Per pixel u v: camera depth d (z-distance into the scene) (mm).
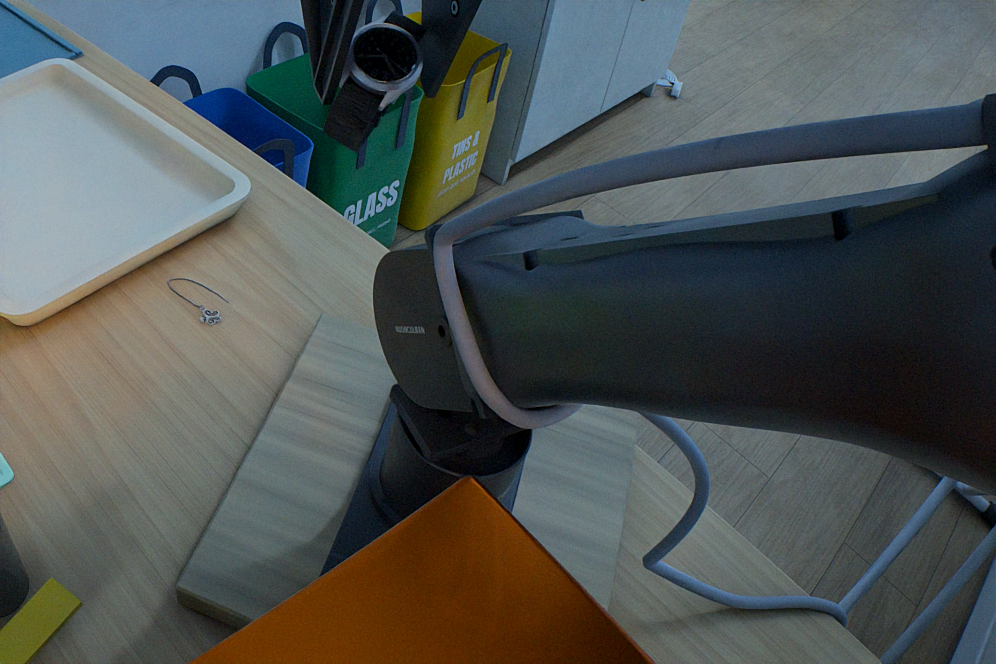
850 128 101
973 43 2605
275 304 499
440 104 1563
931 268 98
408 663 153
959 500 1224
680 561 361
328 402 424
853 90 2272
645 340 177
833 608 329
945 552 1158
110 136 629
